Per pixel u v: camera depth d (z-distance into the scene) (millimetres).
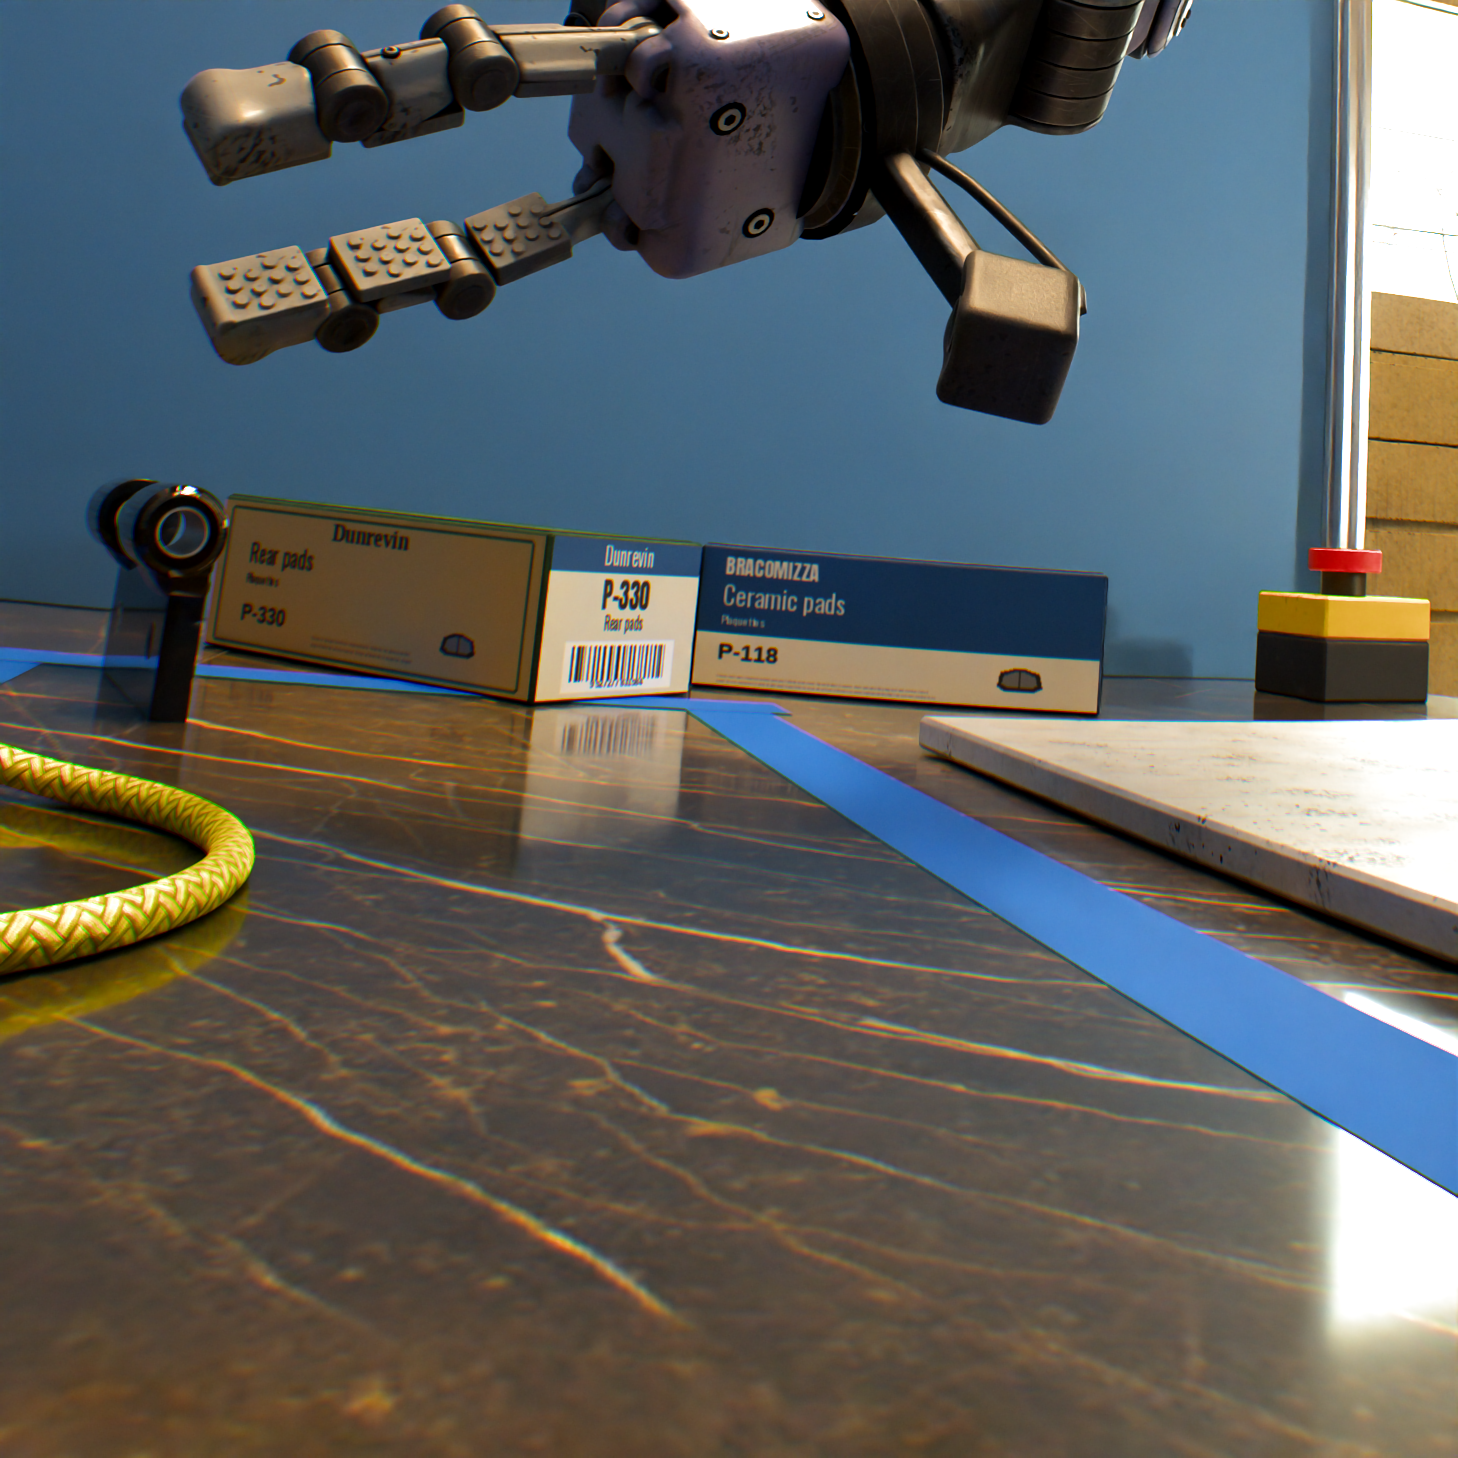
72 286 683
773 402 812
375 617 542
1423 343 1815
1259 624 823
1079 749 431
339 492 712
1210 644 884
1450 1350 118
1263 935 265
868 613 638
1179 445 906
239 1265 116
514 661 514
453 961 208
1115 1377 112
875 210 347
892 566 645
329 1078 159
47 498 658
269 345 280
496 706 496
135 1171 130
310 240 733
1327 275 976
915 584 643
